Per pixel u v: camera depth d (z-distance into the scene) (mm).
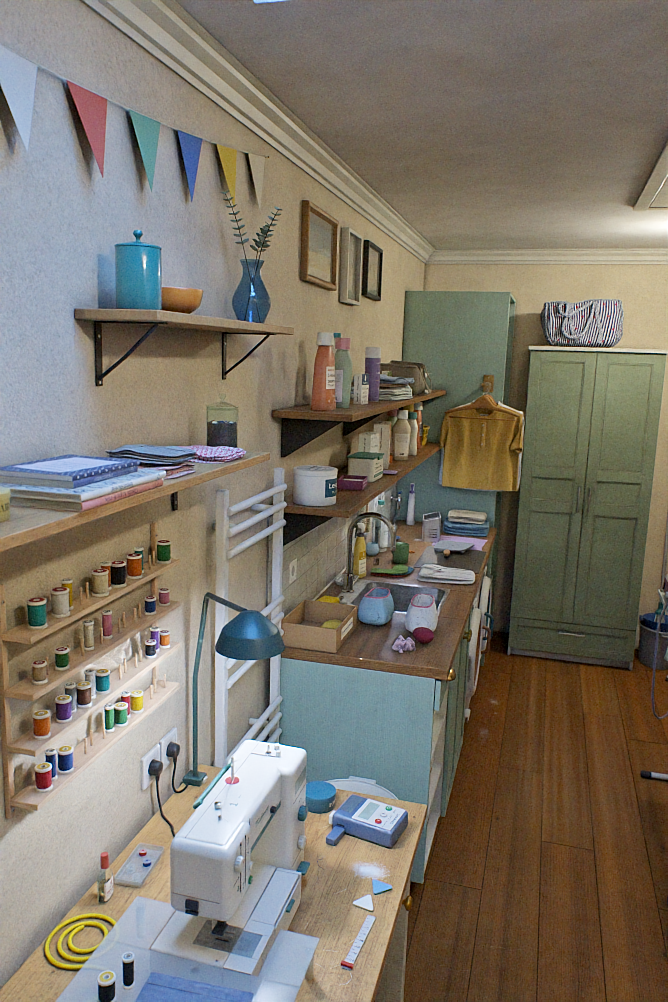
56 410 1478
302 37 1795
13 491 1218
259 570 2629
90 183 1525
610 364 4682
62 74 1415
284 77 2060
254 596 2602
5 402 1338
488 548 4264
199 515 2133
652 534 5216
